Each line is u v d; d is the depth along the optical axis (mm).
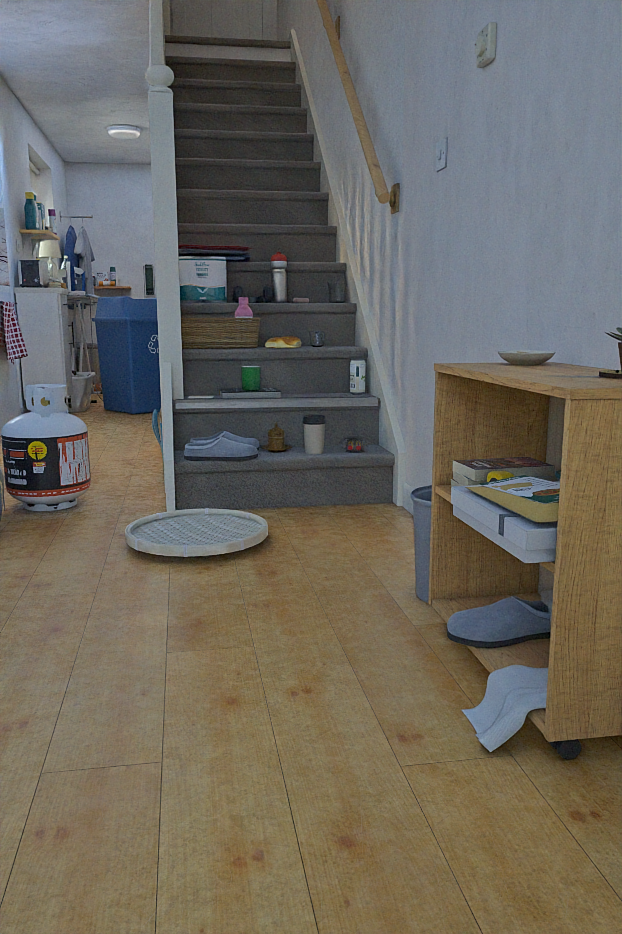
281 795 1159
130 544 2330
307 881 983
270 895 959
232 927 909
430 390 2568
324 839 1061
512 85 1867
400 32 2757
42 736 1324
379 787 1178
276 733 1331
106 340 5741
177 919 921
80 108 5792
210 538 2490
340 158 3826
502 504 1268
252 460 2834
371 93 3187
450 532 1733
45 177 6935
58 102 5623
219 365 3204
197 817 1109
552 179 1686
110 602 1944
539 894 959
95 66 4817
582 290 1578
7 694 1472
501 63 1925
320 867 1007
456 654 1638
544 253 1735
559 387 1115
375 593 2000
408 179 2725
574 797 1151
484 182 2057
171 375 3006
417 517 1910
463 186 2208
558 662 1172
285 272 3489
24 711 1409
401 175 2808
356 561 2260
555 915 925
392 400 3032
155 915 928
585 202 1554
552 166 1684
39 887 974
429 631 1758
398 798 1151
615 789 1170
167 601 1949
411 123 2668
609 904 942
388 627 1782
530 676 1377
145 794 1163
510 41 1869
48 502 2831
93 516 2782
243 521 2594
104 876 993
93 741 1308
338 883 979
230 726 1354
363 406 3087
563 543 1133
